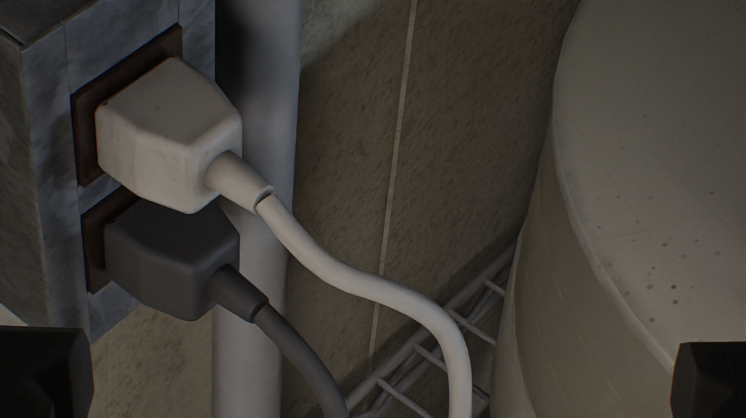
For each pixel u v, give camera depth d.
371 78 0.582
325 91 0.560
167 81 0.381
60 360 0.092
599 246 0.503
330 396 0.402
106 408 0.557
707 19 0.547
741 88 0.524
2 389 0.089
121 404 0.564
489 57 0.656
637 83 0.533
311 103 0.556
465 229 0.739
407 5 0.574
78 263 0.411
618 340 0.504
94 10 0.360
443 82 0.633
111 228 0.405
